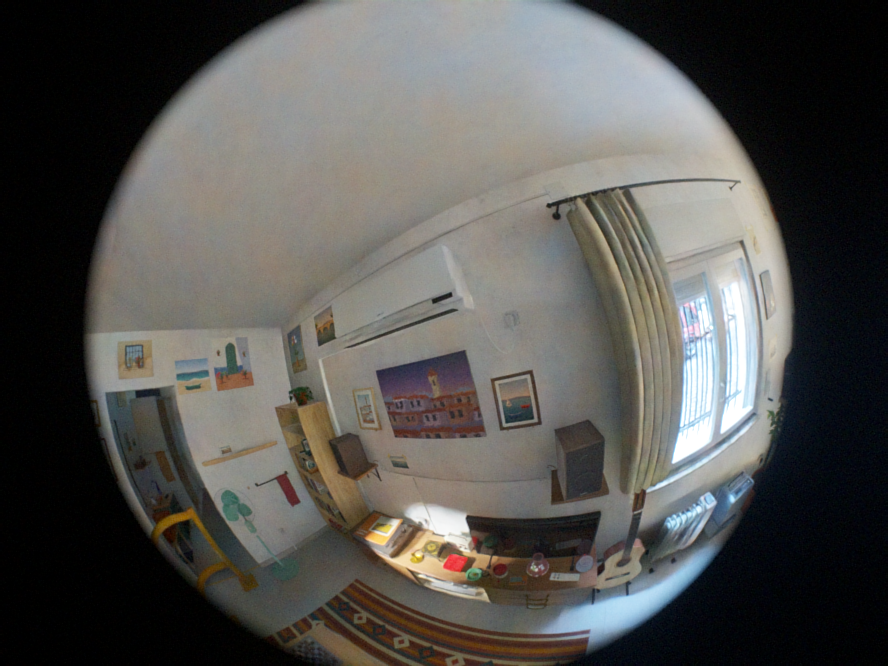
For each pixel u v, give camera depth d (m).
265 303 1.309
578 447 0.528
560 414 0.761
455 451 1.001
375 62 0.166
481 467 0.933
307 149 0.384
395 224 1.005
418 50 0.149
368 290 0.974
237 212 0.447
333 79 0.179
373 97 0.287
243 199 0.415
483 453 0.929
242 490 0.922
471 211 0.921
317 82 0.167
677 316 0.381
